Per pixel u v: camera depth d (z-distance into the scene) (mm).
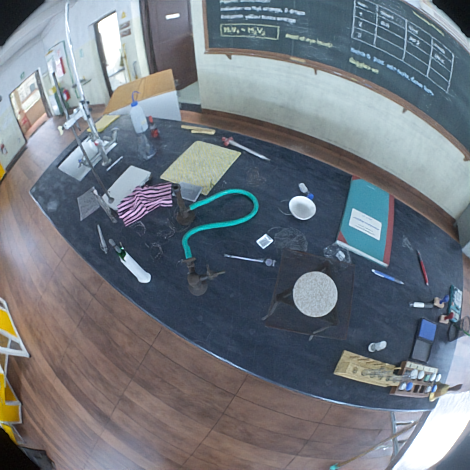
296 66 1528
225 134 949
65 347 1145
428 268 595
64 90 2898
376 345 456
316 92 1671
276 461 780
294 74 1614
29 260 1524
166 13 1629
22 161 2747
